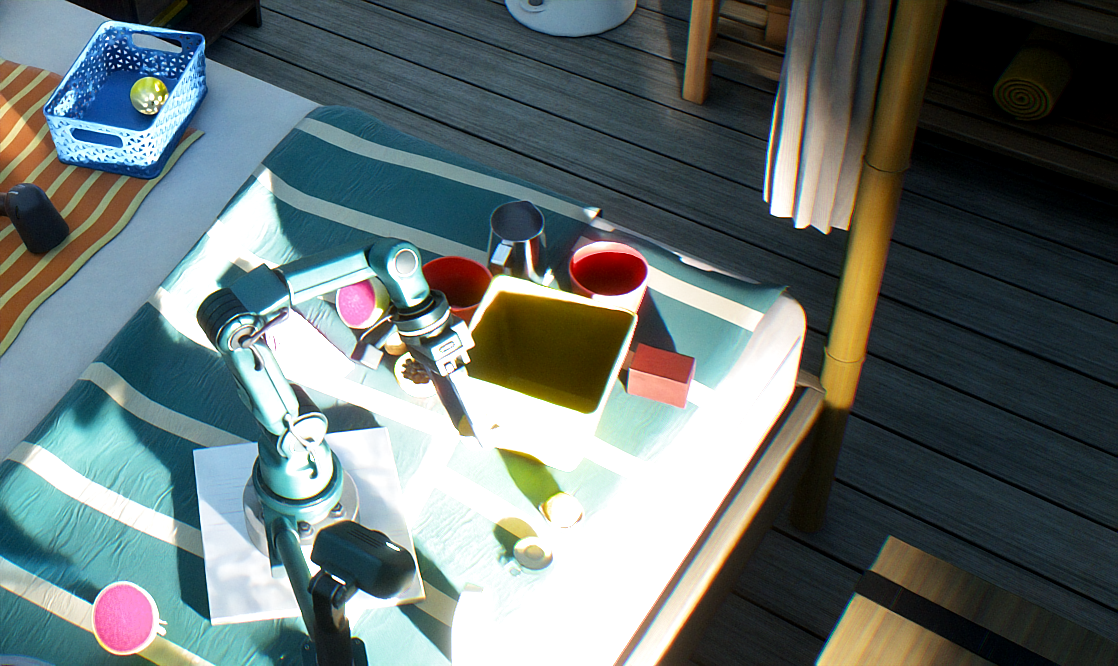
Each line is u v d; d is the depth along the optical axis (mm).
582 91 3439
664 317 2215
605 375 2096
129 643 1883
